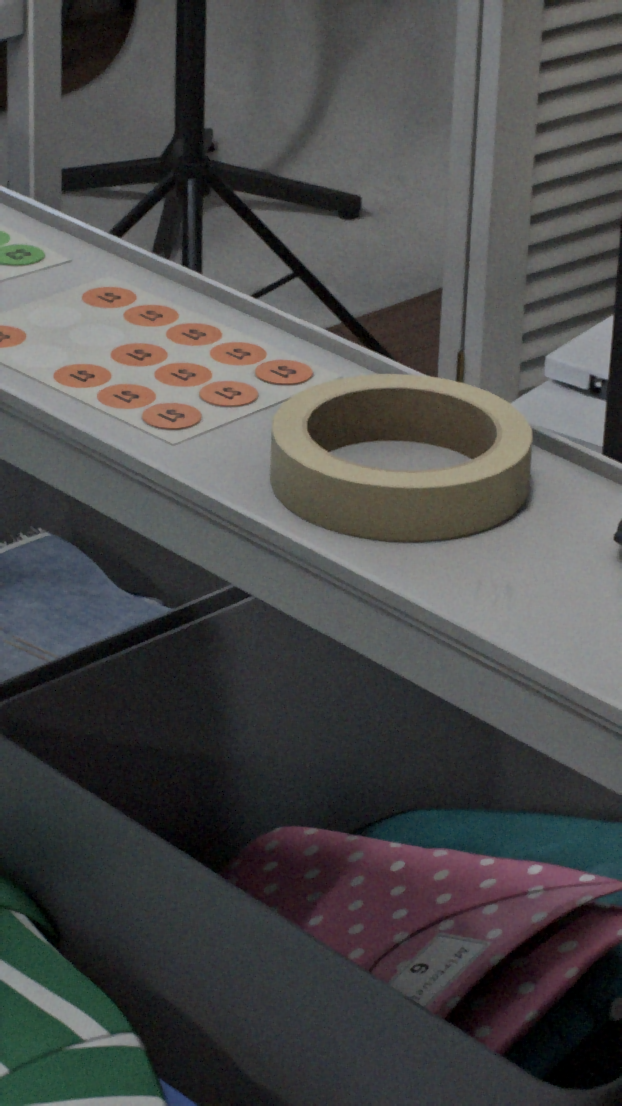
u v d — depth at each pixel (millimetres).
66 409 1236
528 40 2811
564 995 1319
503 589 1108
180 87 4044
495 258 2900
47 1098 1205
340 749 1548
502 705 1064
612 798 1603
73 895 1342
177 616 1453
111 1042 1242
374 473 1137
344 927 1377
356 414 1208
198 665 1452
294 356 1289
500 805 1658
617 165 2988
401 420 1213
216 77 4458
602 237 3004
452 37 4115
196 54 3277
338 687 1531
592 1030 1319
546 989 1292
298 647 1499
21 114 1793
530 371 3014
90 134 4392
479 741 1630
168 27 4537
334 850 1444
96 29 4846
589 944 1310
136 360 1280
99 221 4070
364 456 1204
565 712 1040
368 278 3923
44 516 1893
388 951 1343
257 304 1322
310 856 1449
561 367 2664
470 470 1141
